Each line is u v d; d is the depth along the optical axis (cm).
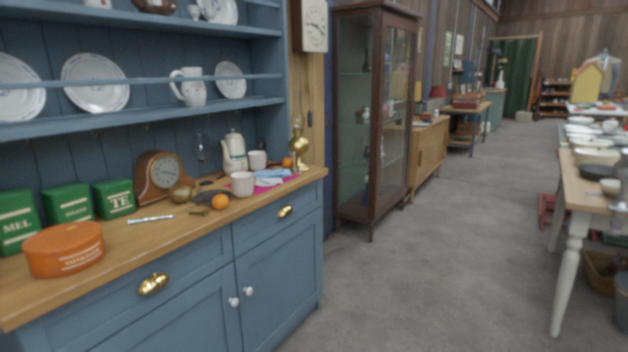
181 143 148.6
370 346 168.0
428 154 353.4
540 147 568.7
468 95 532.2
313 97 228.9
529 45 794.9
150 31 129.7
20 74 98.2
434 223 299.3
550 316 185.5
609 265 214.2
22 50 99.1
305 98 221.2
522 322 181.6
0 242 90.2
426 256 247.1
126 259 89.9
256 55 172.7
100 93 115.7
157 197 129.5
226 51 161.7
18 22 97.4
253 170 165.8
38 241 83.9
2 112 94.3
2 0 78.2
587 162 188.2
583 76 508.9
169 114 117.8
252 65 175.9
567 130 289.3
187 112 123.8
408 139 302.0
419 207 334.4
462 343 168.6
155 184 127.3
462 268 231.4
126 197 116.7
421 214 318.3
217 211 119.7
